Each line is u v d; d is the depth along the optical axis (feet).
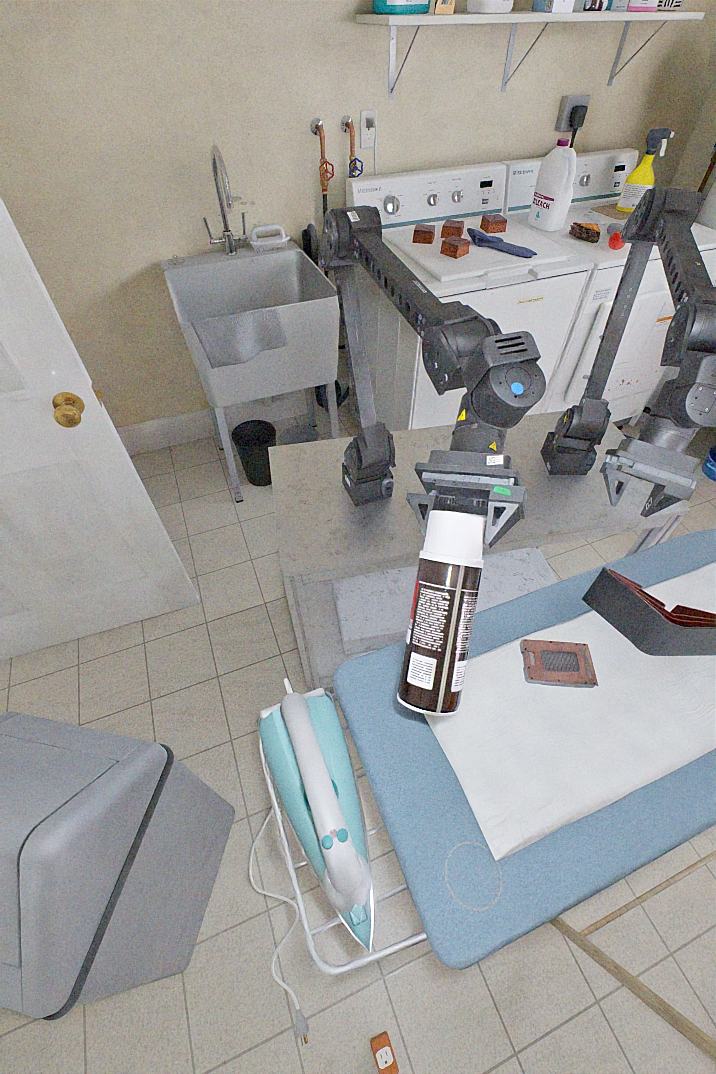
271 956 3.737
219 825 3.935
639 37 6.127
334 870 1.492
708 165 7.294
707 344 1.793
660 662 2.295
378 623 4.776
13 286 2.849
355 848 1.697
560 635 2.398
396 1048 3.399
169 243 5.880
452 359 1.578
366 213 2.379
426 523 1.595
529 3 5.452
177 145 5.228
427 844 1.823
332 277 6.953
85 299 5.979
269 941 3.797
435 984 3.622
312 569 3.184
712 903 3.923
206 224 5.712
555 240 5.759
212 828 3.772
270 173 5.741
